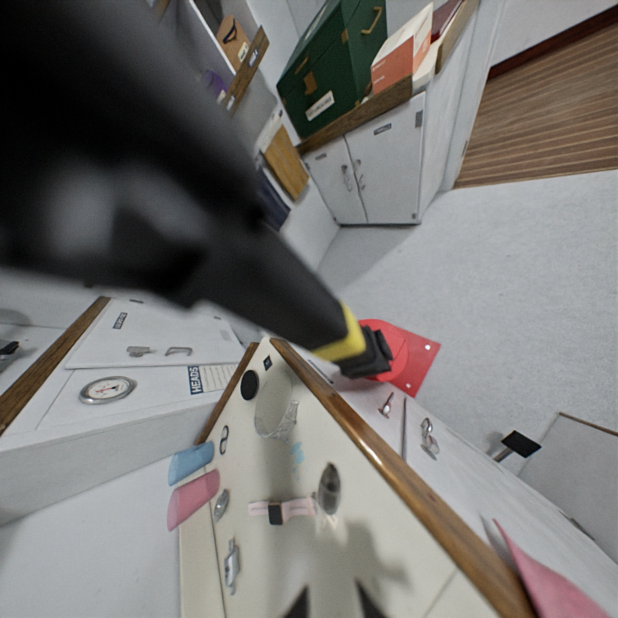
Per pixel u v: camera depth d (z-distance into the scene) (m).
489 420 0.653
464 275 0.854
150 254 0.051
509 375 0.657
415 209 0.935
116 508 0.337
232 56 0.556
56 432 0.274
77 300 0.638
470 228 0.904
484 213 0.885
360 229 1.419
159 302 0.064
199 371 0.571
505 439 0.528
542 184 0.776
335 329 0.105
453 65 0.553
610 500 0.363
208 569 0.321
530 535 0.247
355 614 0.191
